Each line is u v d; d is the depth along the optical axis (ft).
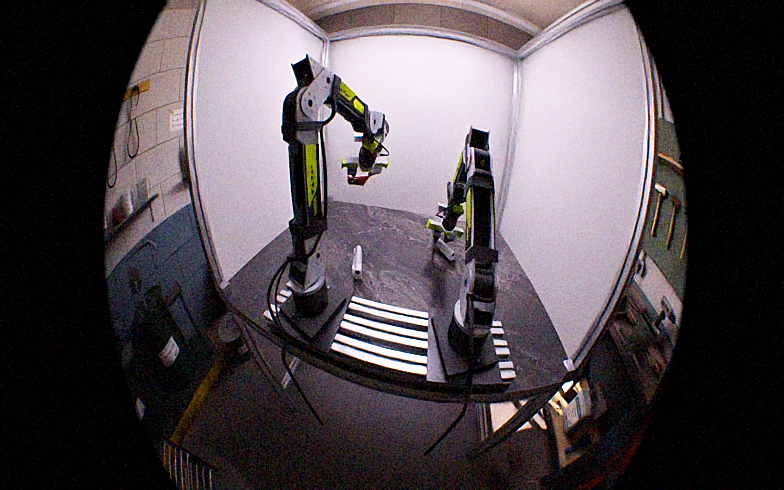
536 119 2.023
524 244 2.430
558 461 1.149
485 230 1.288
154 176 1.171
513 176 2.924
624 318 1.040
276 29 1.478
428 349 1.218
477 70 2.577
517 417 1.468
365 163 1.914
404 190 3.721
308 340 1.157
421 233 3.086
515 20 1.382
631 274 0.450
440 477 2.015
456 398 1.096
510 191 3.043
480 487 1.687
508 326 1.546
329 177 3.900
